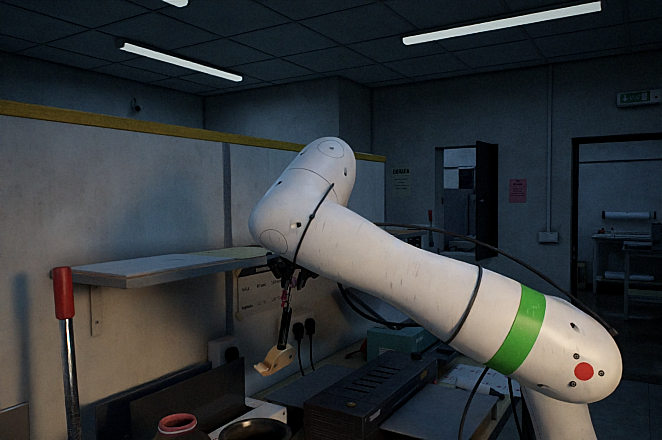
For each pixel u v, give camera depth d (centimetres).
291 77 469.2
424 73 458.9
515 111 446.4
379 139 516.6
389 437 129.7
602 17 318.5
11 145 98.5
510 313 64.5
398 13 308.3
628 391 387.4
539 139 437.2
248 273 157.9
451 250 678.3
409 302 67.7
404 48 381.1
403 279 67.3
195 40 357.3
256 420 73.6
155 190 127.8
